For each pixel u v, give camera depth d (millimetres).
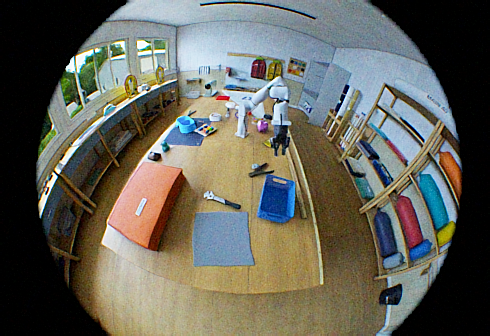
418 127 594
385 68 833
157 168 738
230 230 669
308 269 551
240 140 1217
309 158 2216
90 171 1048
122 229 435
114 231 476
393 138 1176
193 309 648
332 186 1840
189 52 2564
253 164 971
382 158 1474
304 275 528
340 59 2080
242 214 742
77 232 538
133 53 1058
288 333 529
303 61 2761
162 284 734
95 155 1150
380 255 924
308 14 846
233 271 526
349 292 768
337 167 2201
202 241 603
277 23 1728
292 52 2588
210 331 511
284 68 3082
